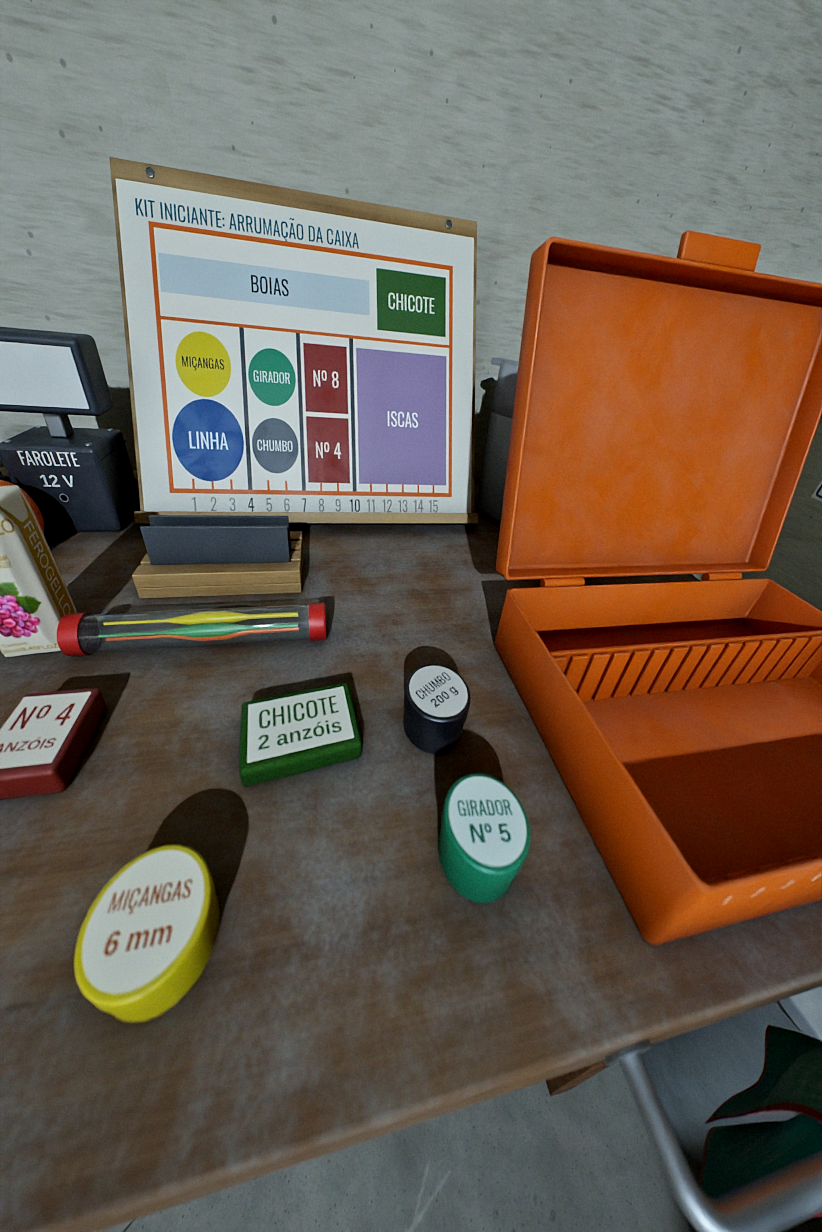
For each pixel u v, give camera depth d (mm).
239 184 422
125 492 439
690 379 313
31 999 152
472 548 479
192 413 436
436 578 418
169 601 346
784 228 575
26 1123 130
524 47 430
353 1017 157
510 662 310
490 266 528
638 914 187
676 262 264
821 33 472
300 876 193
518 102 451
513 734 270
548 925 187
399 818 219
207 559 356
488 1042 155
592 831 218
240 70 399
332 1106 139
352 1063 147
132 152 413
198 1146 130
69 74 380
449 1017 159
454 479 510
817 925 197
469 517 504
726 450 342
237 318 435
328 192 459
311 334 453
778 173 538
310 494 473
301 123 426
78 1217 118
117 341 491
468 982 168
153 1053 144
